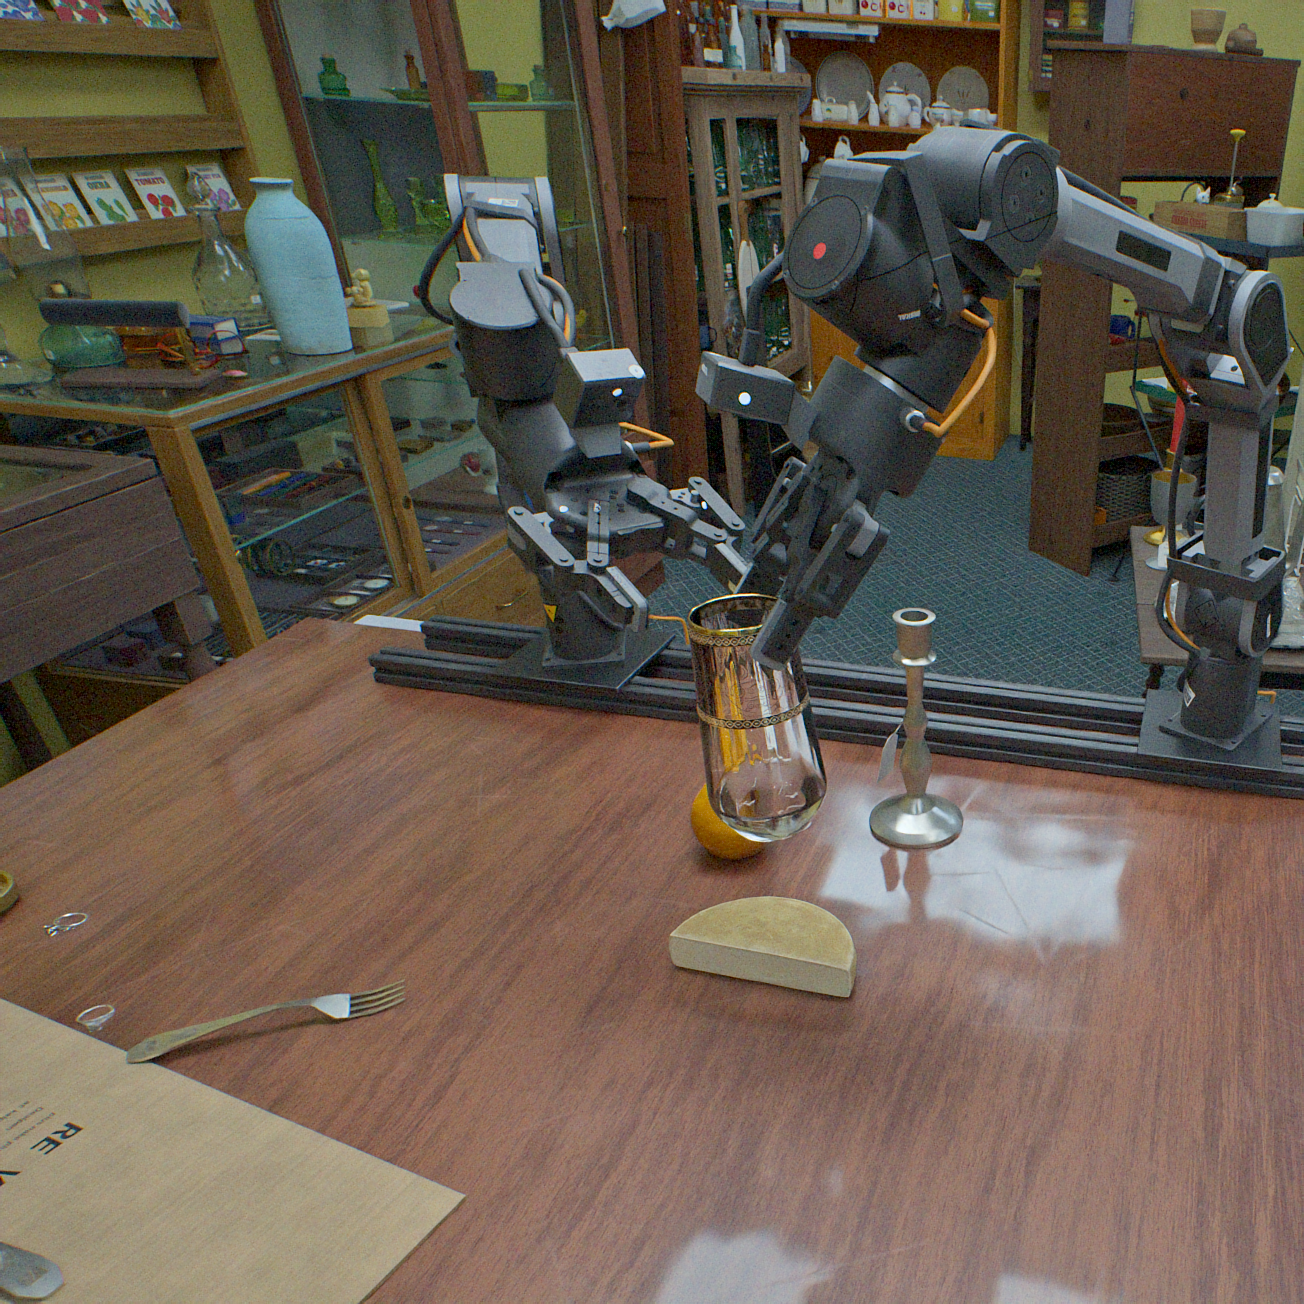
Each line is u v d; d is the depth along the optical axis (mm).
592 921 861
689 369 3752
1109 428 3722
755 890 904
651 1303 598
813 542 627
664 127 3435
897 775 1065
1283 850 993
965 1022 790
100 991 770
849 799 1025
